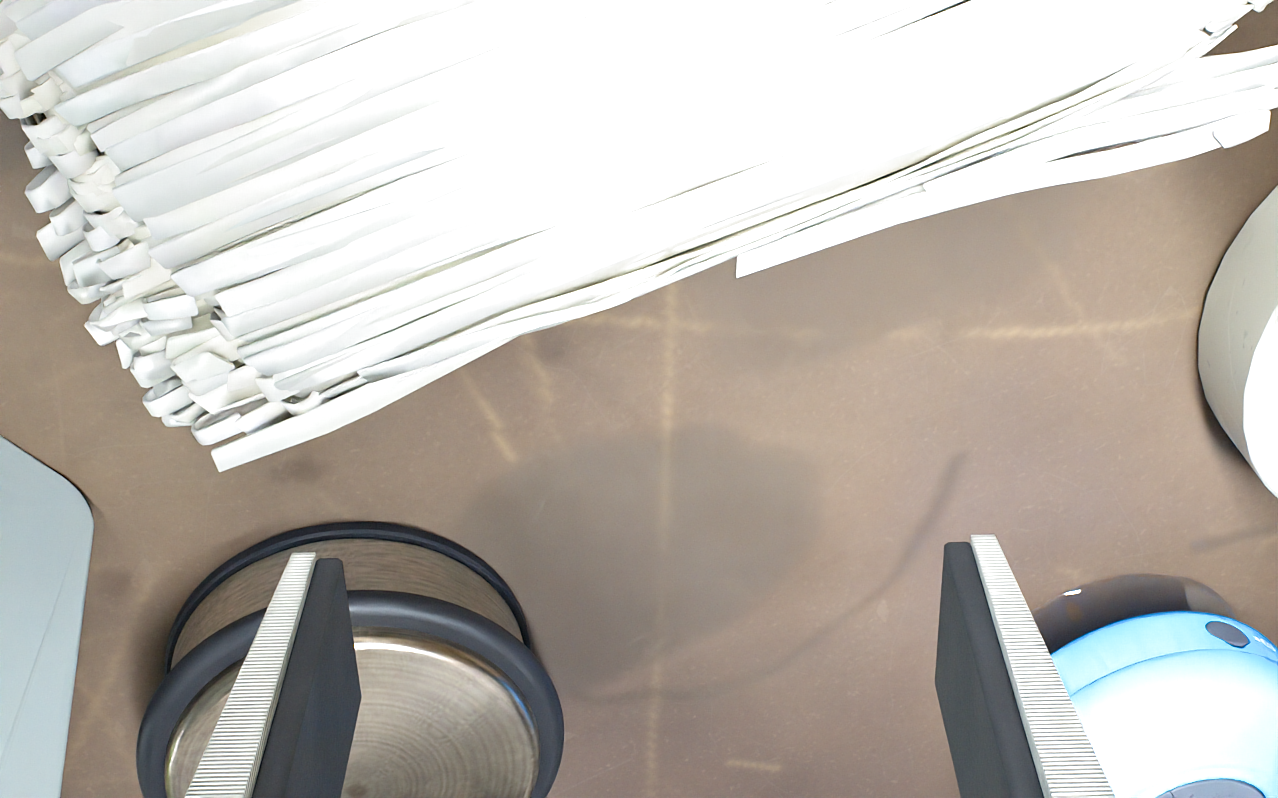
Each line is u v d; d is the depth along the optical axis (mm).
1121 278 386
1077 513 425
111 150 273
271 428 313
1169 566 442
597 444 388
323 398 313
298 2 259
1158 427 414
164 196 280
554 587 411
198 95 267
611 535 404
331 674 124
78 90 267
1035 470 415
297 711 114
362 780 379
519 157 279
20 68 264
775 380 386
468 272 293
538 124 276
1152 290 389
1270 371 375
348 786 379
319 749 119
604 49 268
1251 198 379
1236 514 435
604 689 433
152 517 379
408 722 372
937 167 288
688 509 404
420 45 264
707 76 271
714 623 426
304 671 117
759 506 407
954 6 268
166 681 366
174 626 394
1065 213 373
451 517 393
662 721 443
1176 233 381
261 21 261
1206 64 288
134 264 289
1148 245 382
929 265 375
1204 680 404
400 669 365
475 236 288
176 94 267
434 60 266
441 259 291
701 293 369
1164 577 444
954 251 374
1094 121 288
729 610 425
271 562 383
